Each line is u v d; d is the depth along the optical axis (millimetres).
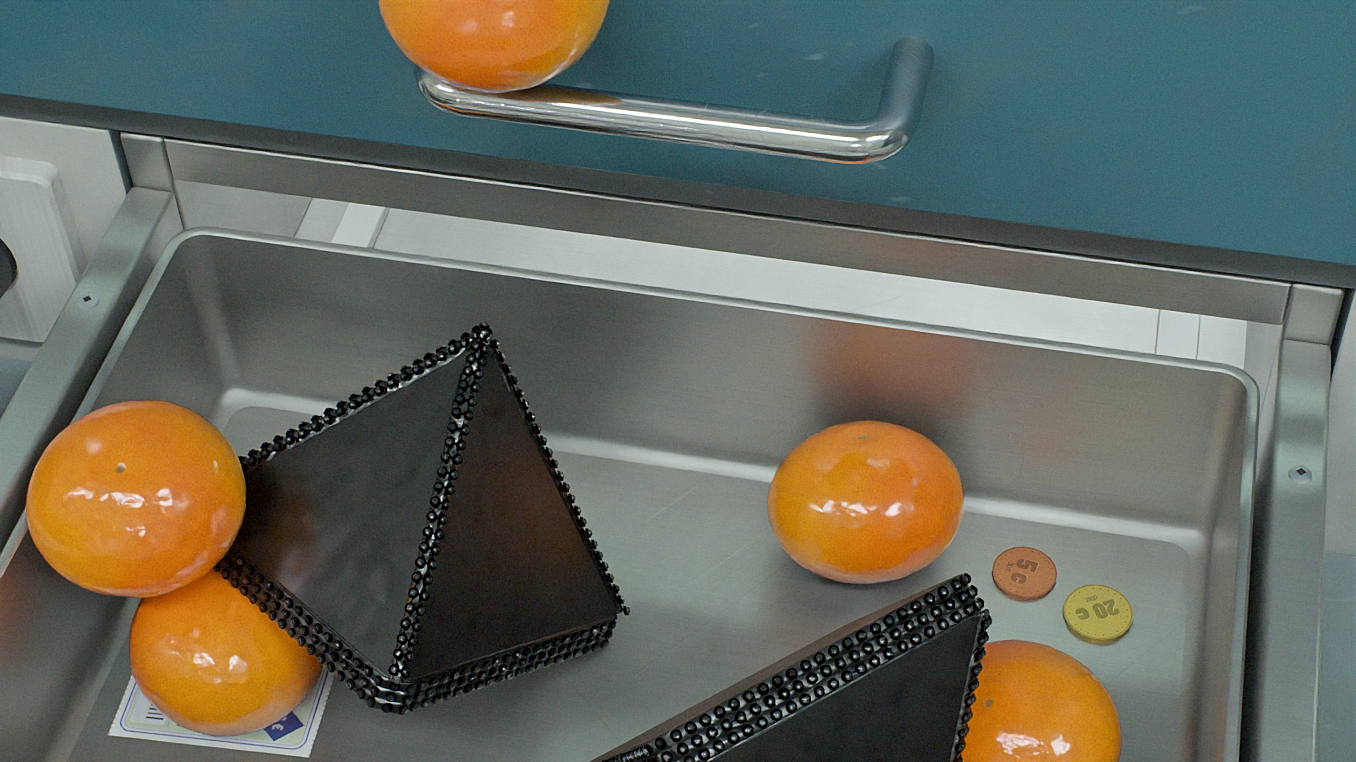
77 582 649
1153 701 700
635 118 603
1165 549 741
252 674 666
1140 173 637
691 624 726
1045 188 648
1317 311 681
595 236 870
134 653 674
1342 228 635
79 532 638
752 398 745
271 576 665
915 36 618
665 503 761
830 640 633
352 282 746
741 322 719
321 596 657
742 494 762
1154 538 744
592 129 608
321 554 662
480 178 719
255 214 829
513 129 677
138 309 720
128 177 758
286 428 789
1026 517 751
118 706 710
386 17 592
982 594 731
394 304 750
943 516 705
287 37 670
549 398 768
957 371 714
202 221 780
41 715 688
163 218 746
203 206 779
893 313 837
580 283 723
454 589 657
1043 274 695
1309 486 651
